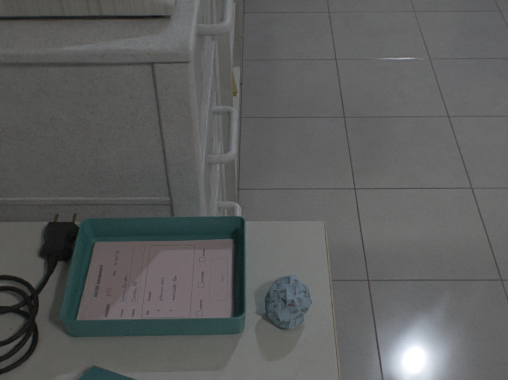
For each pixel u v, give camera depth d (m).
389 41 2.362
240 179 1.867
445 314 1.539
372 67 2.249
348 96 2.135
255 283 0.659
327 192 1.827
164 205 0.734
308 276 0.665
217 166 1.031
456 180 1.854
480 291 1.584
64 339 0.616
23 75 0.618
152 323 0.598
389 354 1.466
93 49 0.594
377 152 1.942
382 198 1.808
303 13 2.506
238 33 2.054
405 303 1.562
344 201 1.801
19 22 0.628
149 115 0.649
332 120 2.050
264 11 2.520
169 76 0.613
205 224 0.689
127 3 0.610
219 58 1.384
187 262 0.670
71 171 0.700
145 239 0.699
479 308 1.549
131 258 0.674
